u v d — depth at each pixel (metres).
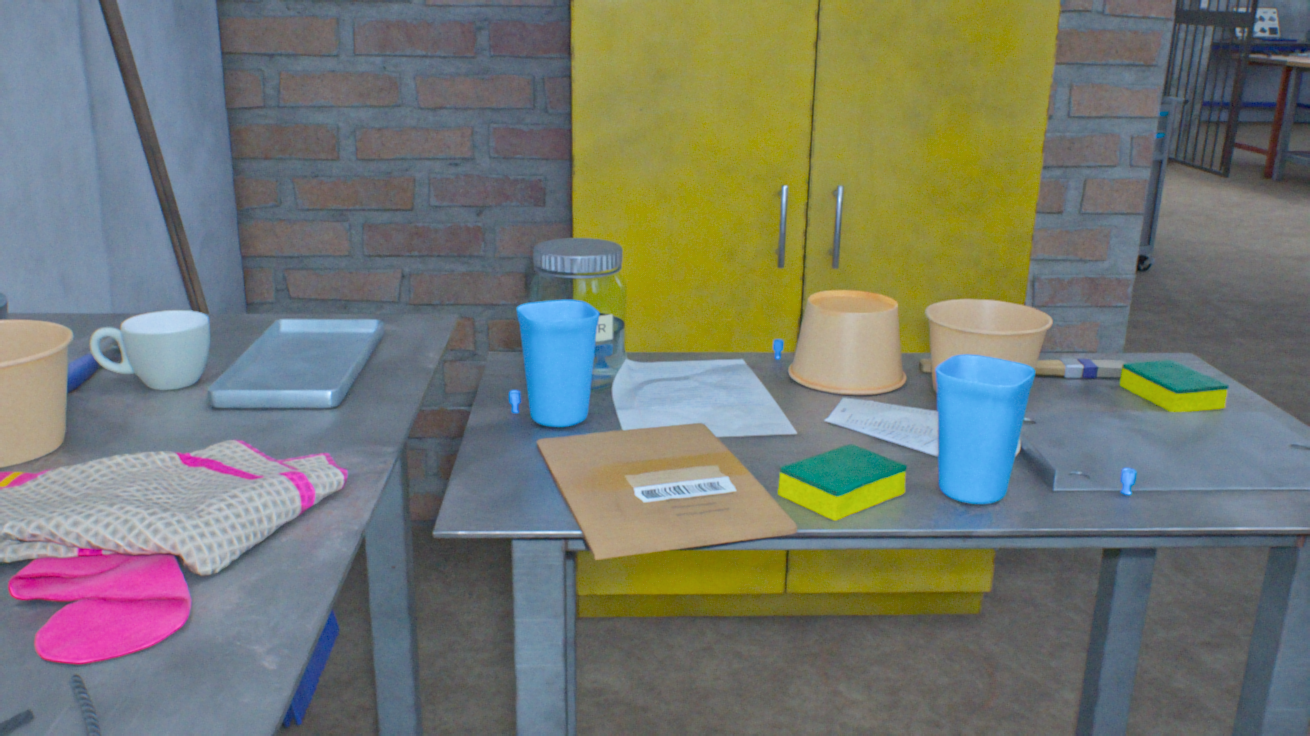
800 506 0.852
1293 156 7.476
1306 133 10.450
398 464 1.102
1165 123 4.917
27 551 0.636
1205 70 8.293
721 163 1.928
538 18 2.267
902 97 1.906
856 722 1.926
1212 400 1.062
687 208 1.950
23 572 0.614
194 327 0.913
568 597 1.194
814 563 2.172
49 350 0.769
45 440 0.790
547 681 0.901
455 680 2.024
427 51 2.274
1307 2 11.101
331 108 2.304
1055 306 2.496
